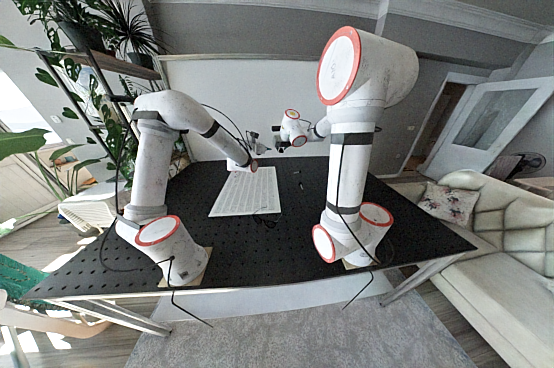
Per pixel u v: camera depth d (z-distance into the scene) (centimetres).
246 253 52.5
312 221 67.8
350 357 78.5
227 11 133.8
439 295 105.9
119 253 50.1
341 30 18.8
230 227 64.1
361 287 96.0
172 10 127.1
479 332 77.1
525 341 59.2
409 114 229.6
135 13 115.4
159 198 42.1
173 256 35.6
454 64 190.5
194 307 85.0
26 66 121.2
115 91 146.3
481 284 77.2
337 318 96.2
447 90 369.2
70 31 66.2
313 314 98.8
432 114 385.9
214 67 101.7
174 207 76.3
